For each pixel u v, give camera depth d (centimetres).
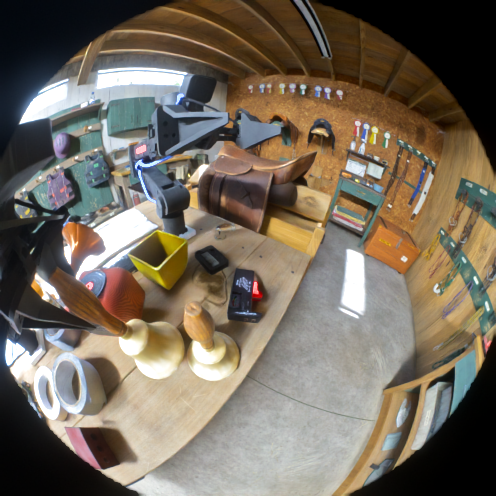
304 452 31.7
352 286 134.4
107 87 50.9
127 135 118.6
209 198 66.7
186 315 9.8
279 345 91.9
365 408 46.6
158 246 30.3
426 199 113.2
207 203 67.8
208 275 32.6
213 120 10.3
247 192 55.8
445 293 56.9
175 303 26.6
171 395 14.4
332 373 73.7
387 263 159.8
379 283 138.2
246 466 26.5
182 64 94.8
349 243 195.8
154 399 13.1
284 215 63.4
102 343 17.1
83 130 64.3
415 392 30.8
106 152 108.1
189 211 54.9
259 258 38.1
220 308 27.0
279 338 95.9
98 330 16.1
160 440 8.0
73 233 10.7
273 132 15.7
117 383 12.9
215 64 105.2
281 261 37.9
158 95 112.4
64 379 6.9
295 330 100.6
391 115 85.9
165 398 13.8
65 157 63.1
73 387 7.7
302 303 118.8
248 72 147.0
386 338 87.0
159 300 26.6
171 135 12.4
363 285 135.6
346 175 160.3
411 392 33.5
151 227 43.3
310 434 42.1
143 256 26.6
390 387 51.9
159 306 25.6
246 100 189.2
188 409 13.2
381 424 27.8
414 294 111.2
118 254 34.6
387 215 173.5
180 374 17.2
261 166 53.7
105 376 12.9
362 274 148.4
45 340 10.0
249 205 56.4
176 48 52.3
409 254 131.9
